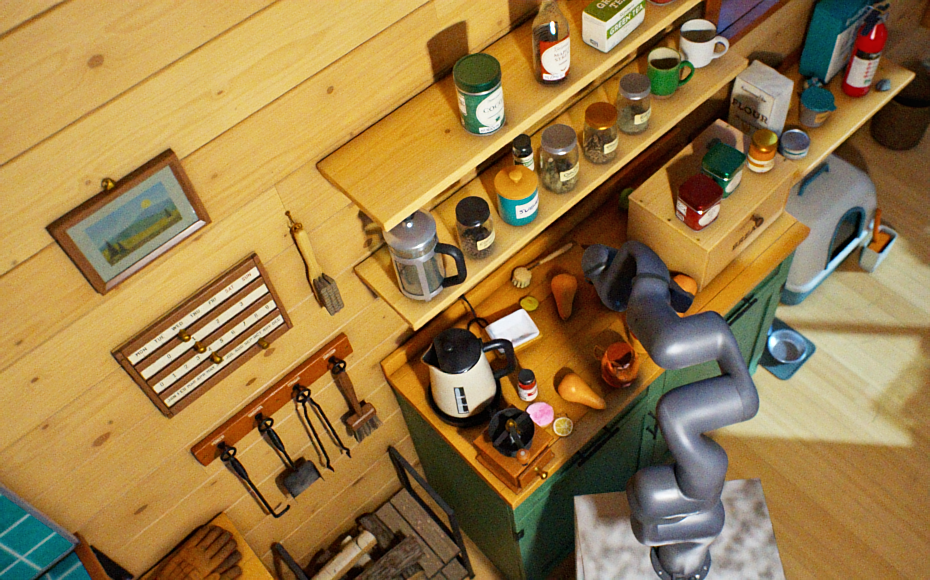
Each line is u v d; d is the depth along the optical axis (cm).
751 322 261.8
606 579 187.9
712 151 218.3
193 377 172.5
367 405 220.6
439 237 191.8
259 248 166.2
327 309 184.1
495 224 192.3
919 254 334.4
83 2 115.3
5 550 161.6
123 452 173.9
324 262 182.0
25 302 136.9
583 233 243.5
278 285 176.3
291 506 233.2
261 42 138.6
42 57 115.9
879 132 362.1
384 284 186.0
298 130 155.1
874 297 325.6
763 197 220.7
